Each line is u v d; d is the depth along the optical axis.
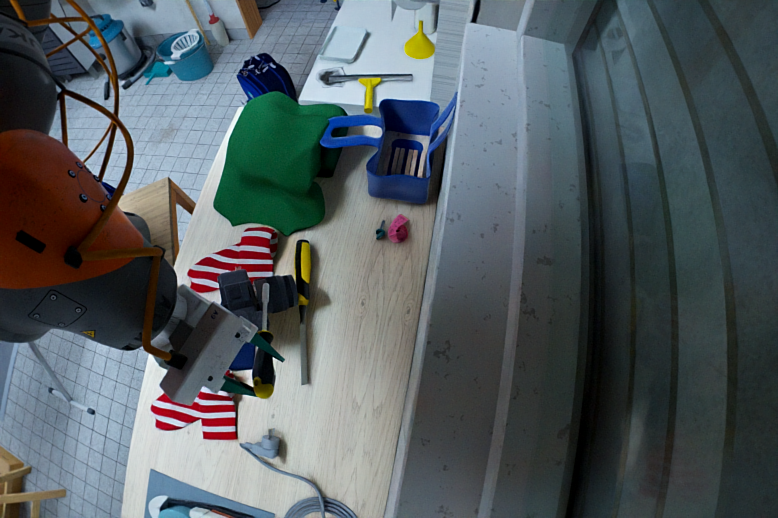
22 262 0.165
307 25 2.301
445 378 0.352
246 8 2.066
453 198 0.415
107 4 1.887
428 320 0.373
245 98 2.072
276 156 0.771
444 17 0.662
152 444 0.646
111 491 1.335
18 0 0.237
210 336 0.270
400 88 1.001
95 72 2.191
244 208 0.809
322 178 0.846
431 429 0.336
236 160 0.773
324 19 2.322
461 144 0.439
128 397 1.498
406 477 0.321
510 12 0.485
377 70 1.027
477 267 0.389
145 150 1.966
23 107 0.211
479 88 0.471
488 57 0.493
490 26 0.520
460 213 0.409
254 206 0.812
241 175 0.774
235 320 0.288
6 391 1.454
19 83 0.199
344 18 1.118
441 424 0.338
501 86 0.474
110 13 1.973
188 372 0.258
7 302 0.167
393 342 0.726
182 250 0.790
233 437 0.653
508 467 0.296
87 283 0.208
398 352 0.720
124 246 0.238
